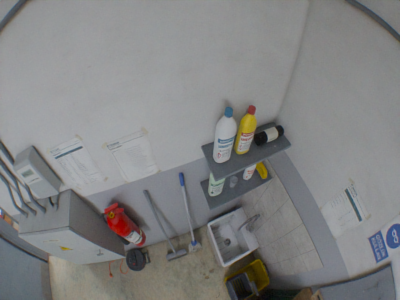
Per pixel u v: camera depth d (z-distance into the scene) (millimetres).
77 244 675
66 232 545
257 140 842
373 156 351
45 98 352
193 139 806
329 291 527
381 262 216
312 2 445
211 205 1020
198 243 1728
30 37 203
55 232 511
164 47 459
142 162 767
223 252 1770
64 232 539
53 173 541
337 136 548
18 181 437
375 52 241
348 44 361
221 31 486
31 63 252
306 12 501
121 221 839
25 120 334
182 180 968
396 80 174
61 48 298
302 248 868
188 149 842
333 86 512
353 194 471
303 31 574
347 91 442
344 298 382
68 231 545
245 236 1626
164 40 443
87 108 469
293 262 974
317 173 713
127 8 331
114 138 607
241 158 812
